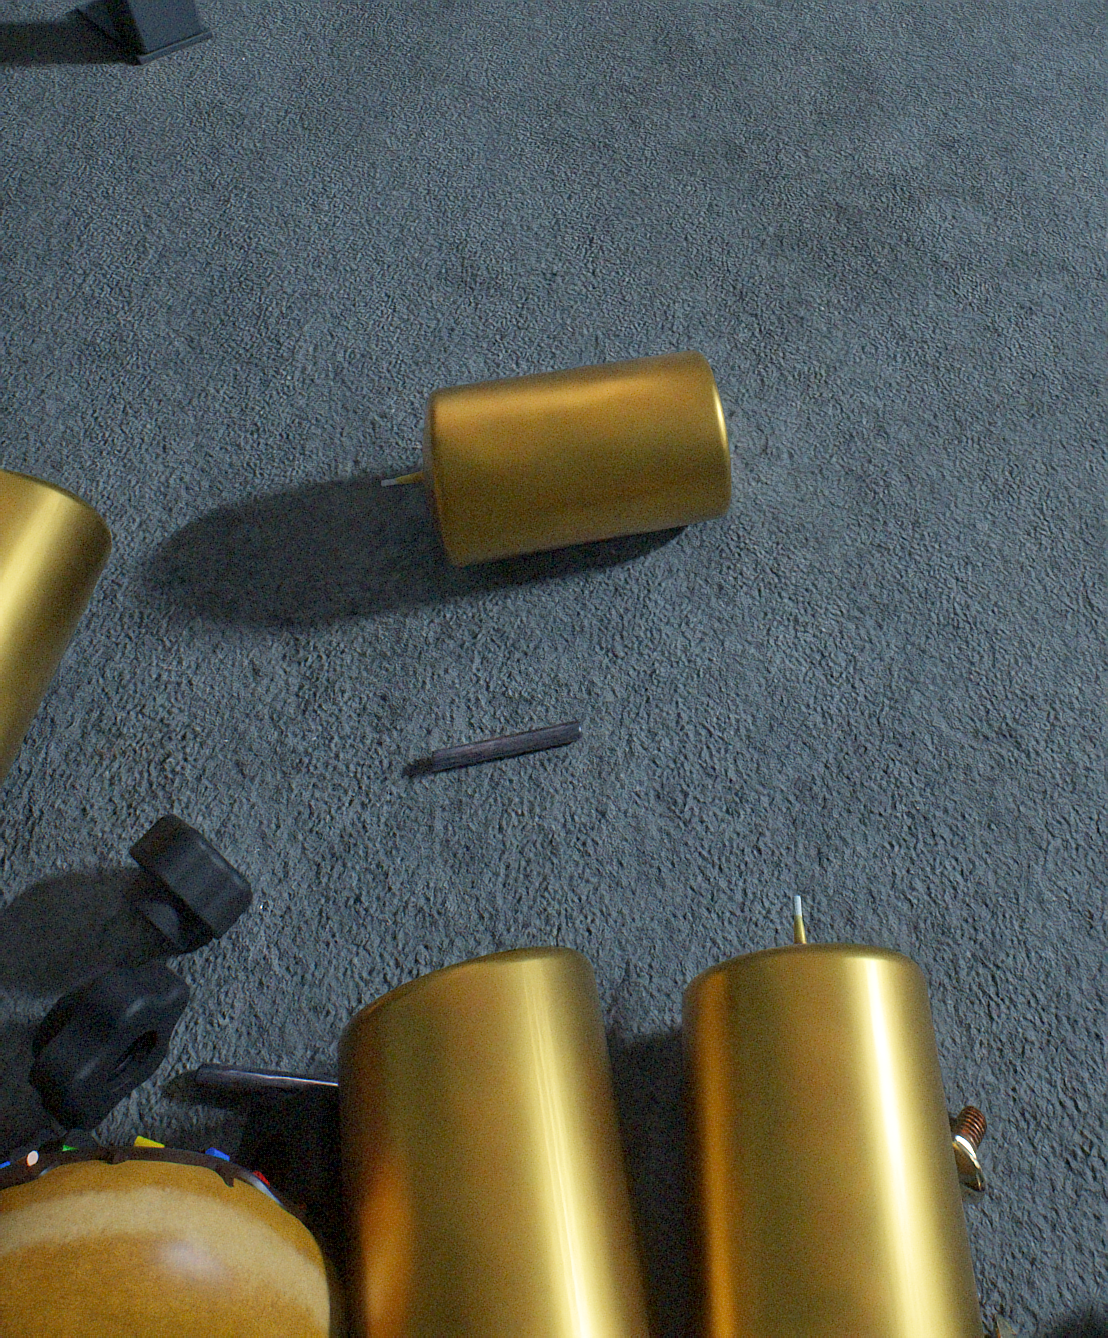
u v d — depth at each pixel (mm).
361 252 559
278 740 379
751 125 657
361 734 382
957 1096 315
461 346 516
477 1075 259
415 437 476
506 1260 235
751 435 486
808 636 417
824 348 527
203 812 360
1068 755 389
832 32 739
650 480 404
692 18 743
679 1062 318
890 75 704
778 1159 252
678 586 430
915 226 596
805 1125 256
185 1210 226
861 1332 230
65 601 372
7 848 350
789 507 459
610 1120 270
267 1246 233
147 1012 294
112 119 629
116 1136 299
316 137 627
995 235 594
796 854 360
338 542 436
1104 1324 282
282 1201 248
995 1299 284
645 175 617
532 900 346
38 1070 281
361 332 519
